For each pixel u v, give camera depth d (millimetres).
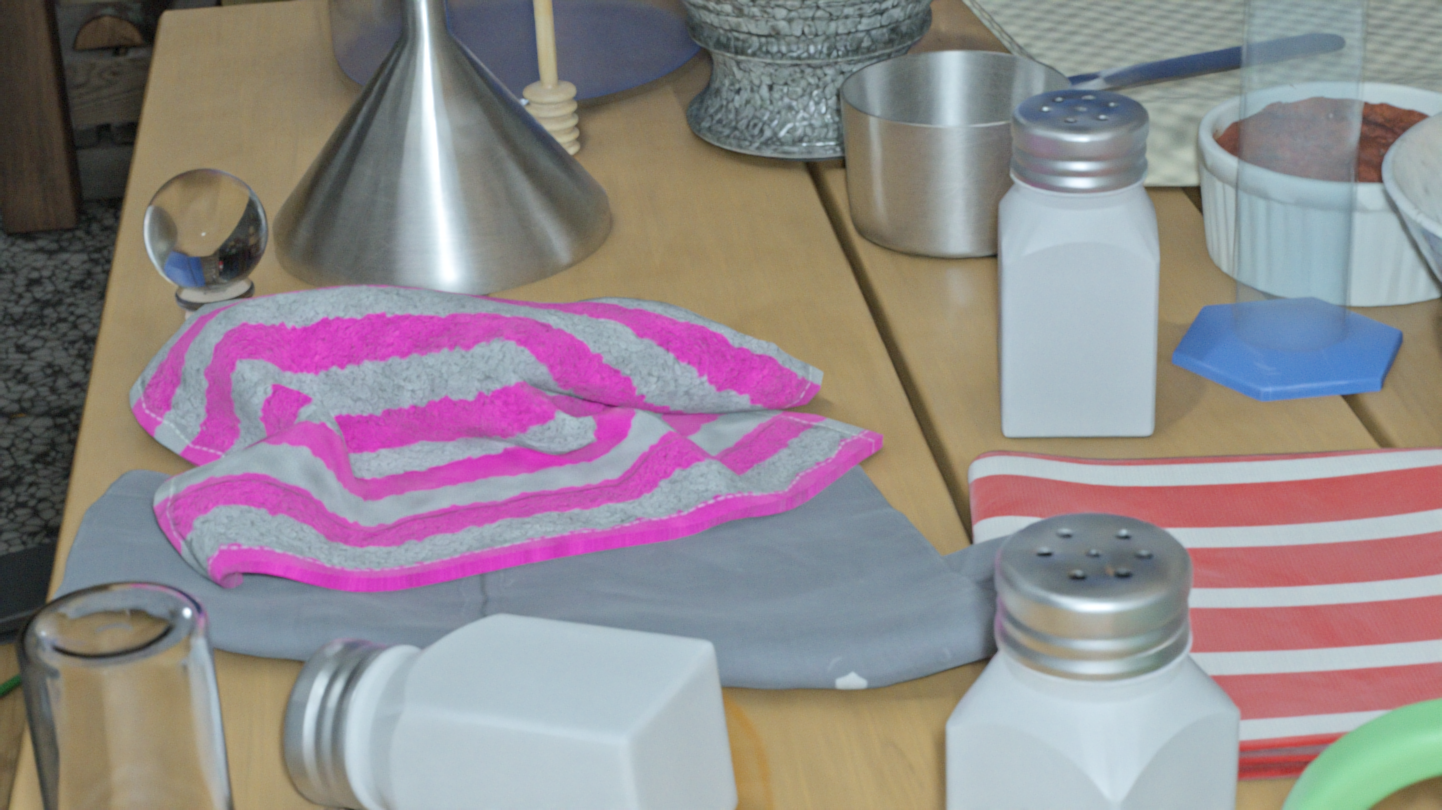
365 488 790
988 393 853
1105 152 785
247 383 798
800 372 834
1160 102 1030
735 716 690
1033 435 822
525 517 770
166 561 759
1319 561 736
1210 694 571
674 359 809
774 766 670
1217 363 855
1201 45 1127
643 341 807
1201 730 567
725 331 820
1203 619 709
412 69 950
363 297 815
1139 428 819
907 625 690
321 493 764
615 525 764
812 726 686
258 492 749
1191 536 750
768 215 994
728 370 816
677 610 714
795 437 817
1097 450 816
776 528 772
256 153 1074
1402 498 761
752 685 694
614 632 632
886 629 691
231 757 684
